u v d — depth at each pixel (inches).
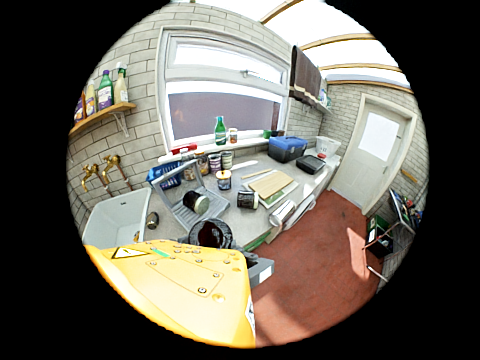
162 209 13.25
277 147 30.51
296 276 23.36
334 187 71.90
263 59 21.61
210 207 14.47
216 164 22.69
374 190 39.66
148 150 16.98
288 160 31.20
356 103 35.11
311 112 47.89
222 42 13.73
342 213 47.88
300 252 32.50
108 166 8.73
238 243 10.75
